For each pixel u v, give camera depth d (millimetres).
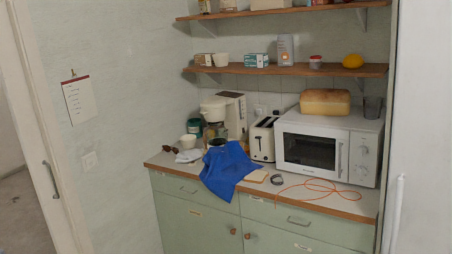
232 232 1731
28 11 1325
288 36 1730
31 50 1354
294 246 1573
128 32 1777
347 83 1751
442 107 976
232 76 2129
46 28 1409
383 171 1241
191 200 1874
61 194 1568
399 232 1178
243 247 1771
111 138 1755
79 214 1627
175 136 2183
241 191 1607
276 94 1999
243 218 1696
